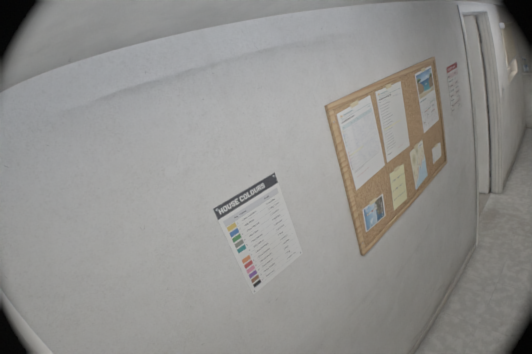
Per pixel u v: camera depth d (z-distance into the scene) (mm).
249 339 751
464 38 1541
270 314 789
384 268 1170
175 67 550
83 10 280
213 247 651
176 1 375
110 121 489
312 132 809
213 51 596
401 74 1058
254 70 665
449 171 1534
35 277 432
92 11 294
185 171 590
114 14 331
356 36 888
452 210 1645
